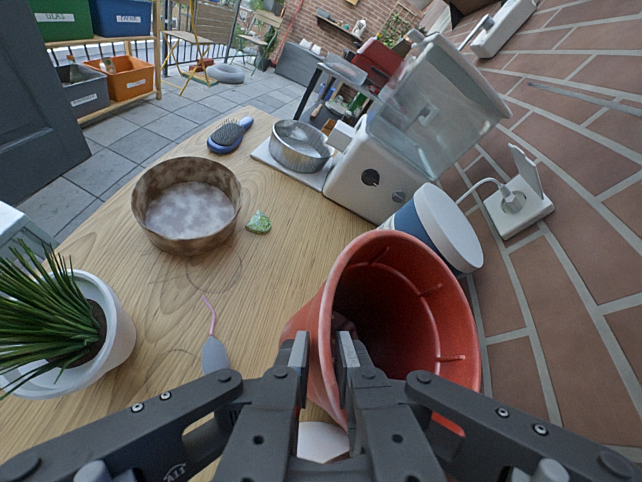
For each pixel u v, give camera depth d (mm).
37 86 318
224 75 1601
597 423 63
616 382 65
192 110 1234
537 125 202
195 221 233
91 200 604
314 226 334
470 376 120
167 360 146
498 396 139
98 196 631
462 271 182
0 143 290
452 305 164
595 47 121
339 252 331
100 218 168
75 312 77
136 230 189
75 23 382
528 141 214
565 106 161
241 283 229
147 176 188
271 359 198
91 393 96
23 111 315
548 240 158
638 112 86
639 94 82
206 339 177
